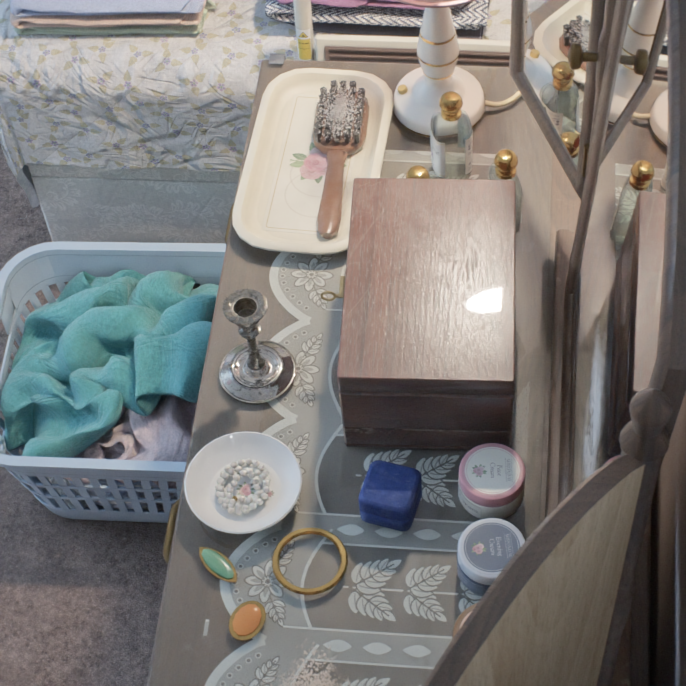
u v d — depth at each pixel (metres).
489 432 1.463
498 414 1.435
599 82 1.296
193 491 1.466
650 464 0.832
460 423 1.453
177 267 2.307
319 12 2.048
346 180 1.694
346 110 1.717
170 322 2.178
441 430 1.466
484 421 1.447
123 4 2.069
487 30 2.074
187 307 2.171
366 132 1.722
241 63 2.074
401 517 1.420
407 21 2.035
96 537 2.296
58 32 2.113
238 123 2.142
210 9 2.132
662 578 1.494
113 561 2.271
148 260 2.300
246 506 1.455
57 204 2.376
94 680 2.163
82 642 2.198
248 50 2.080
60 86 2.110
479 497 1.414
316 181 1.696
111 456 2.201
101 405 2.129
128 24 2.078
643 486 0.854
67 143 2.209
